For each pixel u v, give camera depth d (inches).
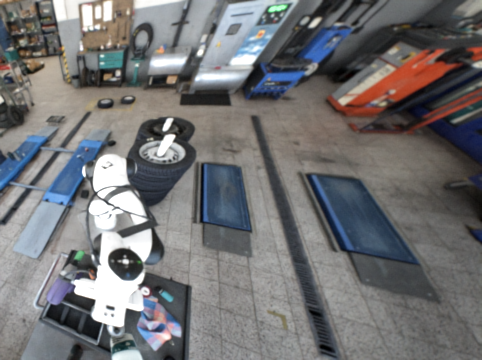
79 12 147.29
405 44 84.32
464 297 48.50
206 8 124.96
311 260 59.19
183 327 25.37
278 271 58.51
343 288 53.36
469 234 57.61
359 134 92.50
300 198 74.08
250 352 47.54
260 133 104.27
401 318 47.63
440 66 76.98
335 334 47.46
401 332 46.01
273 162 88.61
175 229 73.10
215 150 100.18
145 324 26.08
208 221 72.26
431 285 50.64
